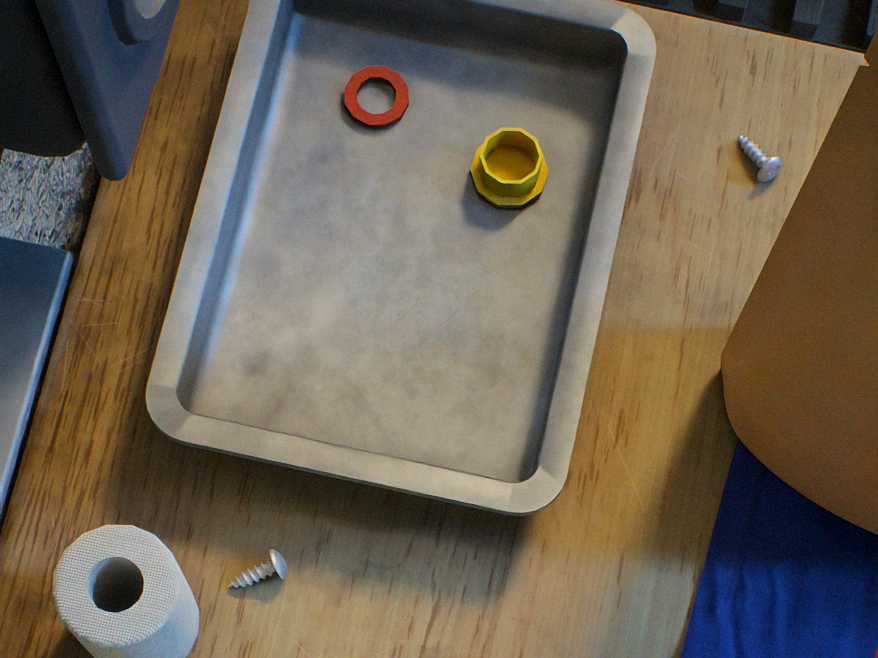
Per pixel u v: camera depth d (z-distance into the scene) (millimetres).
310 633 538
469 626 540
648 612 543
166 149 570
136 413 550
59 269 354
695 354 562
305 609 539
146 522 543
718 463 554
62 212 560
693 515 550
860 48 1422
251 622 538
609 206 545
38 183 531
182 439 523
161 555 490
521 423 552
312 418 549
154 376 527
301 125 570
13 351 350
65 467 546
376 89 574
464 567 544
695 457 555
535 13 558
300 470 549
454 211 566
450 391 553
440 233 564
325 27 578
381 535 545
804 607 544
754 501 551
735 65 584
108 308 557
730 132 579
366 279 560
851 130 406
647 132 578
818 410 496
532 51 577
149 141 570
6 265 354
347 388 552
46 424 549
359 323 556
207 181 541
